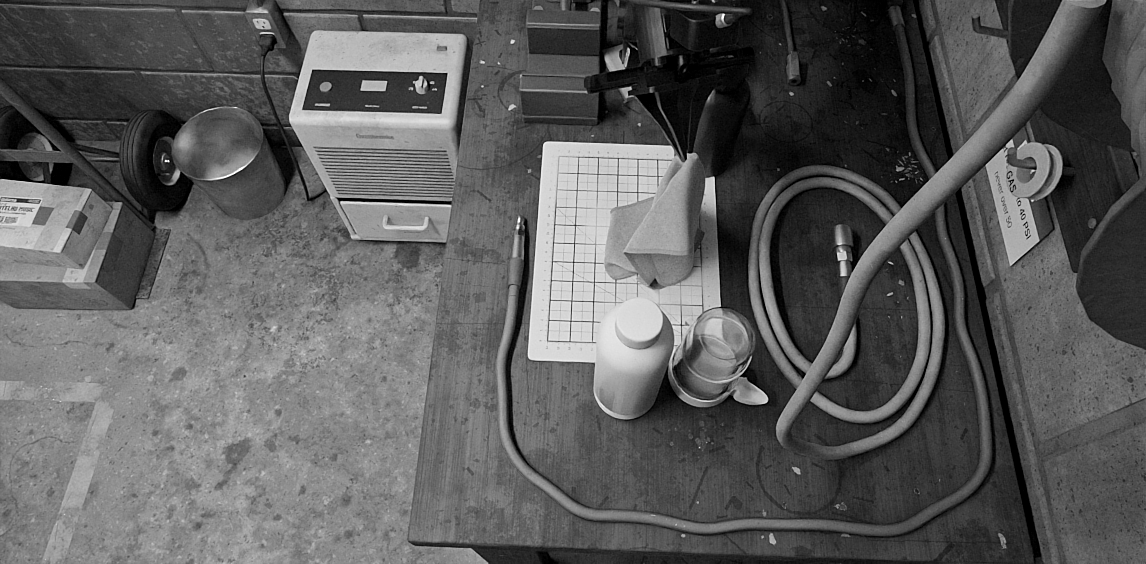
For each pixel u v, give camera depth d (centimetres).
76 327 181.4
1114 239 23.5
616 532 74.9
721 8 54.5
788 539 74.6
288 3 157.7
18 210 166.0
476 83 100.0
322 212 195.9
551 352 82.9
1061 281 74.7
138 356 178.1
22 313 182.9
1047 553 75.3
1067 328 73.6
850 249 86.9
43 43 171.5
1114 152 65.1
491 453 78.3
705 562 137.8
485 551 98.8
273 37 159.4
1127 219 22.4
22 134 183.1
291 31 165.1
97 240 172.8
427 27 162.7
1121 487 65.3
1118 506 65.6
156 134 181.8
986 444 77.7
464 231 90.0
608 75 66.9
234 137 192.6
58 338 180.1
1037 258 78.9
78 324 181.7
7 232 163.6
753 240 88.2
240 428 170.6
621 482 77.0
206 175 192.1
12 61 177.5
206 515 162.1
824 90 99.8
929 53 106.3
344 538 160.2
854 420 78.9
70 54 174.5
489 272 87.6
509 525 75.1
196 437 169.6
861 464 77.9
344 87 147.8
